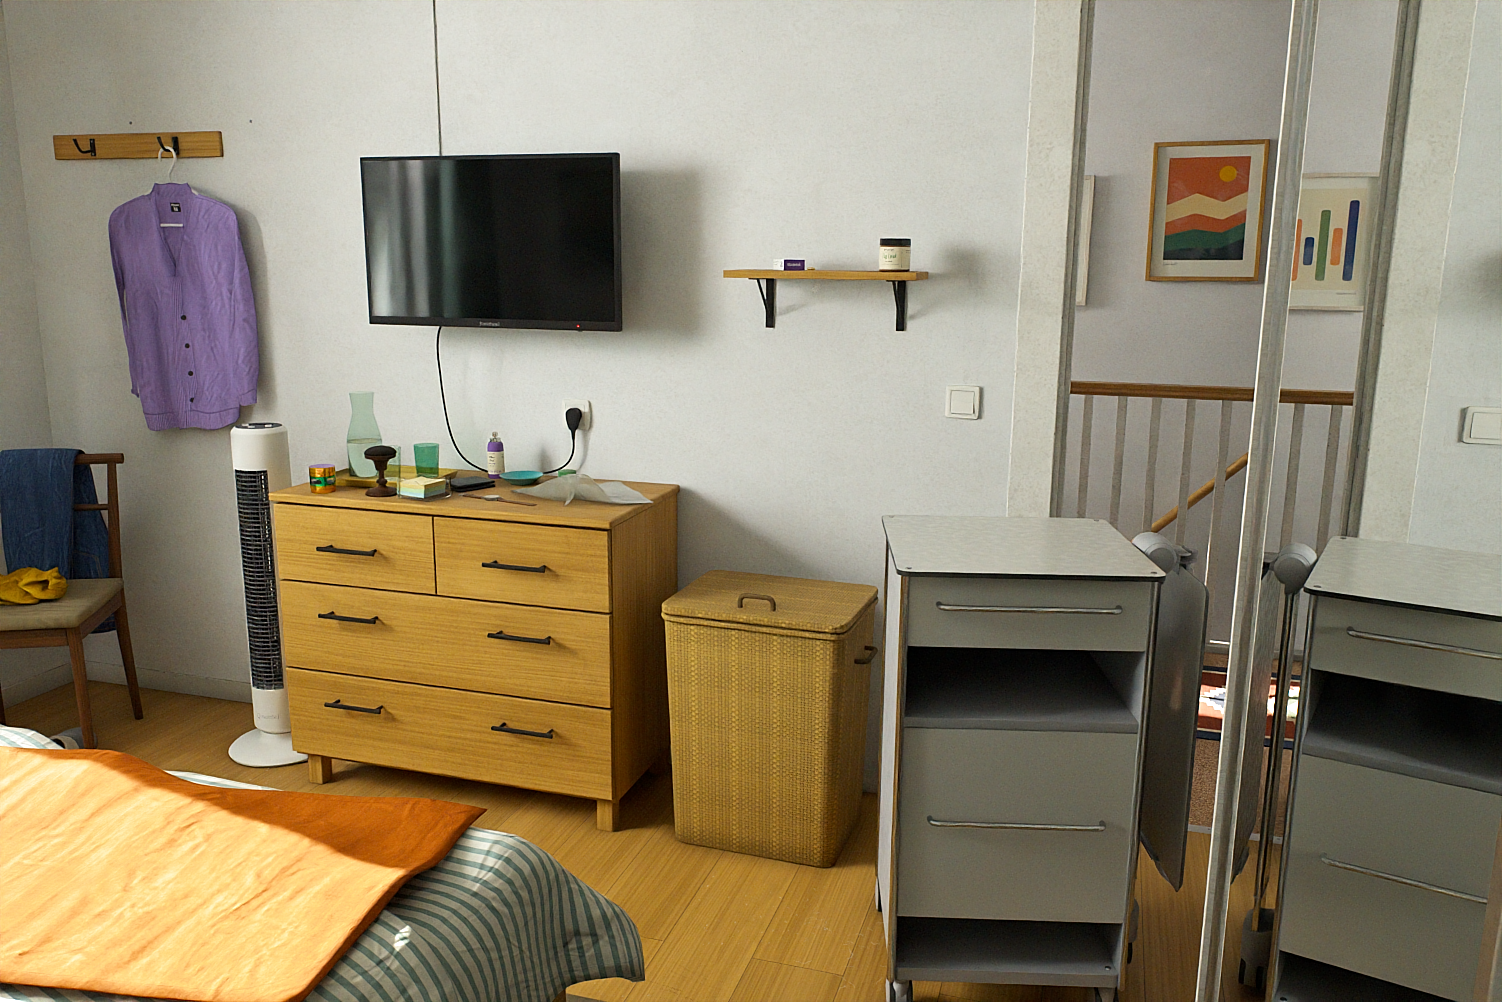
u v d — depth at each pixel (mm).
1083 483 4249
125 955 1289
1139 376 5023
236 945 1306
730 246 2939
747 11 2815
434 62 3076
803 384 2952
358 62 3148
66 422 3693
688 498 3106
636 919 2505
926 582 1996
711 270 2966
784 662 2629
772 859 2758
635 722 2921
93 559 3464
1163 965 2359
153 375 3474
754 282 2939
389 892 1408
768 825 2737
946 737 2052
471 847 1610
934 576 1971
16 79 3495
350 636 2954
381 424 3347
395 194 3014
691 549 3132
